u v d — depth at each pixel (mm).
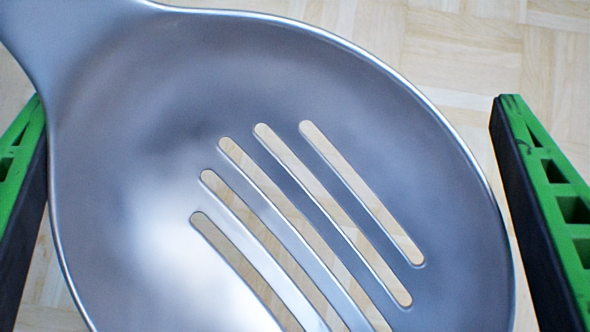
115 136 179
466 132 336
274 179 194
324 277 198
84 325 310
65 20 156
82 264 175
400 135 179
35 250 319
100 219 181
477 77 343
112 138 178
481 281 178
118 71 166
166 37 163
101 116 172
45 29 156
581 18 352
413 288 191
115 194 184
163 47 167
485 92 341
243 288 197
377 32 349
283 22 157
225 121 188
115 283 182
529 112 174
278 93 184
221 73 180
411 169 183
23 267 153
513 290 167
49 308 312
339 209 325
